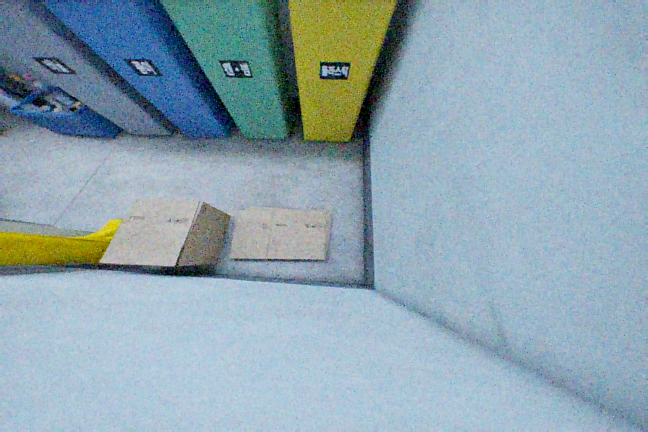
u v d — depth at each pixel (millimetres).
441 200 252
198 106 687
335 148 826
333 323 207
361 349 150
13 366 103
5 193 751
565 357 116
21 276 350
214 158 813
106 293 269
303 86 577
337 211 687
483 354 156
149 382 98
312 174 765
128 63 540
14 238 355
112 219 634
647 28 99
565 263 121
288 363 123
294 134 871
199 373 107
